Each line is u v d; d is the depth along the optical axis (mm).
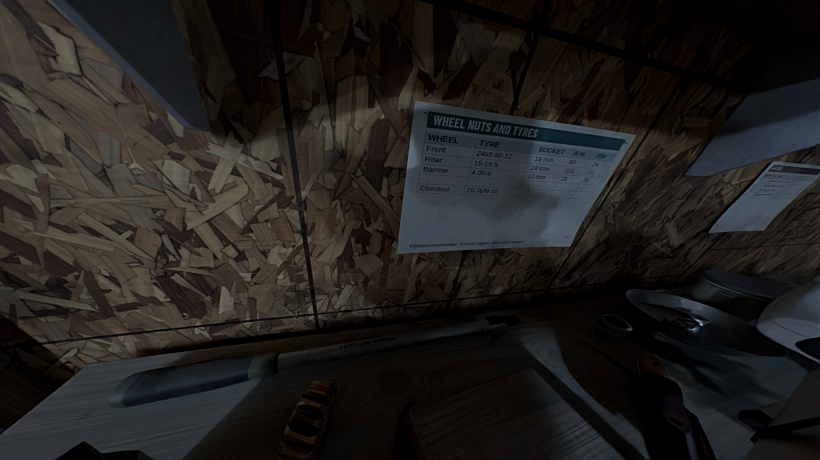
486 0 158
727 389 240
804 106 226
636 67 211
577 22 179
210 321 251
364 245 246
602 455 150
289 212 206
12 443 157
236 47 141
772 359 287
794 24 199
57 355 228
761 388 244
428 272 294
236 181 182
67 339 221
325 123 175
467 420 165
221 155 170
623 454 176
